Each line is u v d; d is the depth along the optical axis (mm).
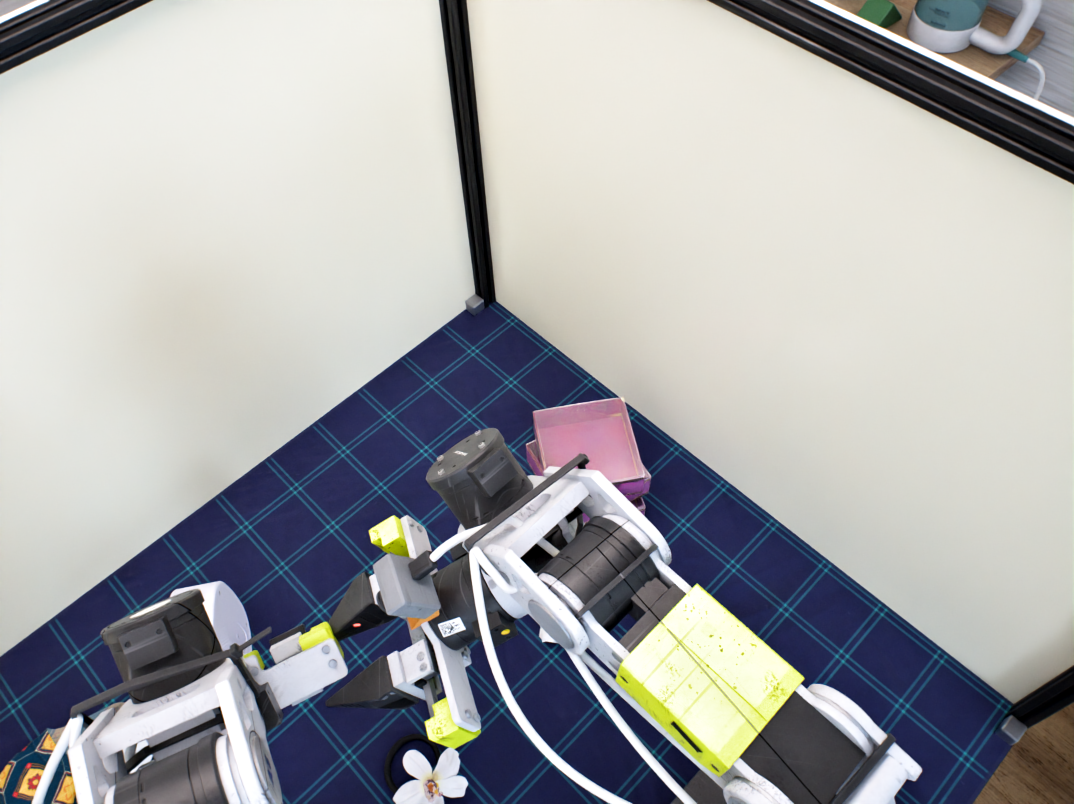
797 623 952
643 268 906
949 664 924
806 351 798
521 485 571
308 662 611
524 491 572
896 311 689
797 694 481
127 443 903
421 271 1085
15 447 806
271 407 1035
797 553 997
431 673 581
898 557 890
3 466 809
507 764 881
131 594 992
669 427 1073
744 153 705
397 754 890
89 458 878
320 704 919
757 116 671
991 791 1588
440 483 559
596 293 1006
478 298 1194
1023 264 583
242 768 430
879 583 944
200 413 954
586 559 509
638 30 707
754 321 826
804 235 712
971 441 716
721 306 849
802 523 984
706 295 856
